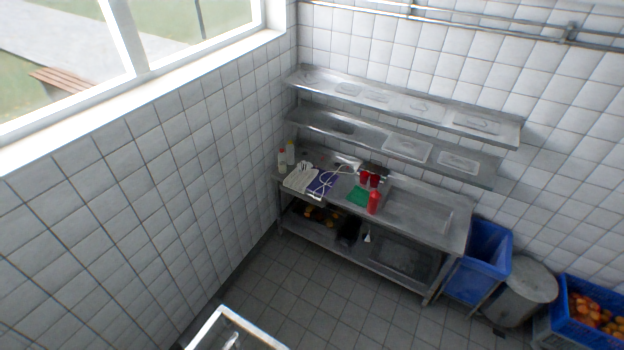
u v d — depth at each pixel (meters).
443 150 2.181
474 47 1.765
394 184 2.522
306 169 2.614
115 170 1.359
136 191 1.498
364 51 2.109
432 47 1.877
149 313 1.902
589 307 2.145
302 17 2.193
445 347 2.413
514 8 1.573
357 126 2.400
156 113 1.447
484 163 2.078
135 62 1.449
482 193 2.295
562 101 1.704
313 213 3.066
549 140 1.853
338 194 2.425
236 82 1.875
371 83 2.206
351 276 2.859
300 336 2.457
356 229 2.943
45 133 1.180
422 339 2.454
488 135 1.757
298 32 2.279
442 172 2.015
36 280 1.220
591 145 1.757
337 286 2.782
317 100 2.564
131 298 1.720
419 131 2.256
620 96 1.566
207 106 1.726
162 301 1.976
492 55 1.743
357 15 1.991
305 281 2.814
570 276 2.278
